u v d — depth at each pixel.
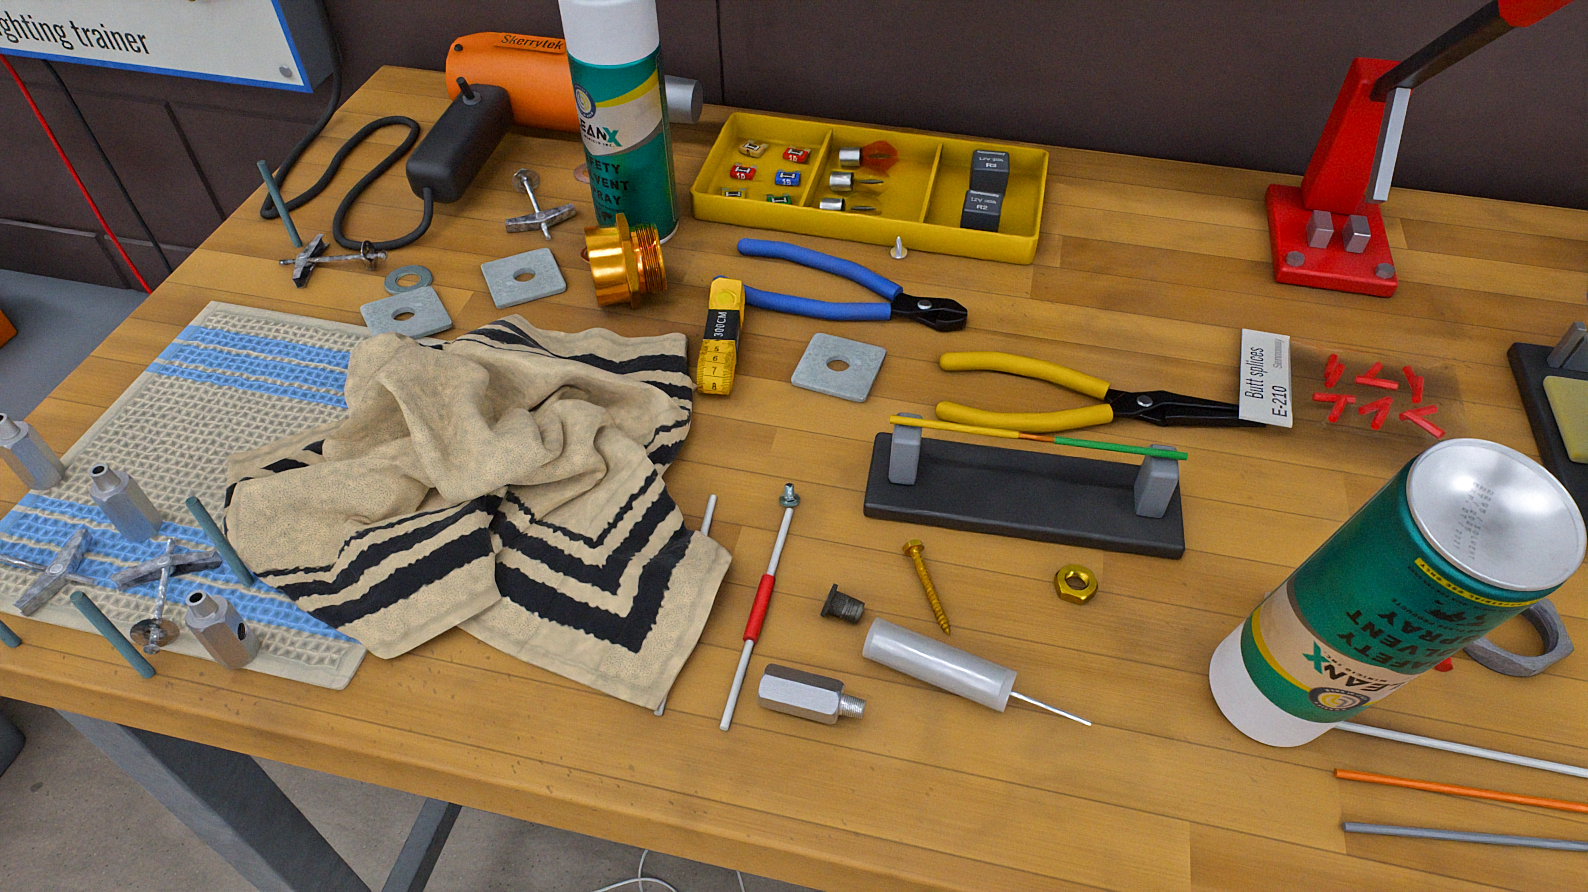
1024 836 0.471
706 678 0.526
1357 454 0.628
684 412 0.626
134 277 1.303
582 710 0.514
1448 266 0.750
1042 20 0.813
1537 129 0.789
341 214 0.782
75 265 1.313
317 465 0.564
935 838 0.471
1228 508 0.599
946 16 0.828
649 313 0.716
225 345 0.690
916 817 0.477
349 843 1.367
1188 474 0.617
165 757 0.718
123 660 0.533
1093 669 0.529
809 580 0.566
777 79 0.903
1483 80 0.772
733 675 0.527
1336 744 0.501
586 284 0.737
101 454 0.625
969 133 0.899
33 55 0.998
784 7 0.854
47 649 0.537
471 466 0.567
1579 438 0.609
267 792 0.841
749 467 0.621
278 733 0.508
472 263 0.753
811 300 0.706
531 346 0.644
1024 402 0.657
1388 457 0.626
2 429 0.574
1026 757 0.497
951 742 0.502
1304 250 0.739
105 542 0.580
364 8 0.945
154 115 1.095
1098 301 0.724
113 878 1.337
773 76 0.902
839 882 0.482
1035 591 0.561
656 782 0.489
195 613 0.496
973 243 0.745
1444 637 0.377
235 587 0.560
